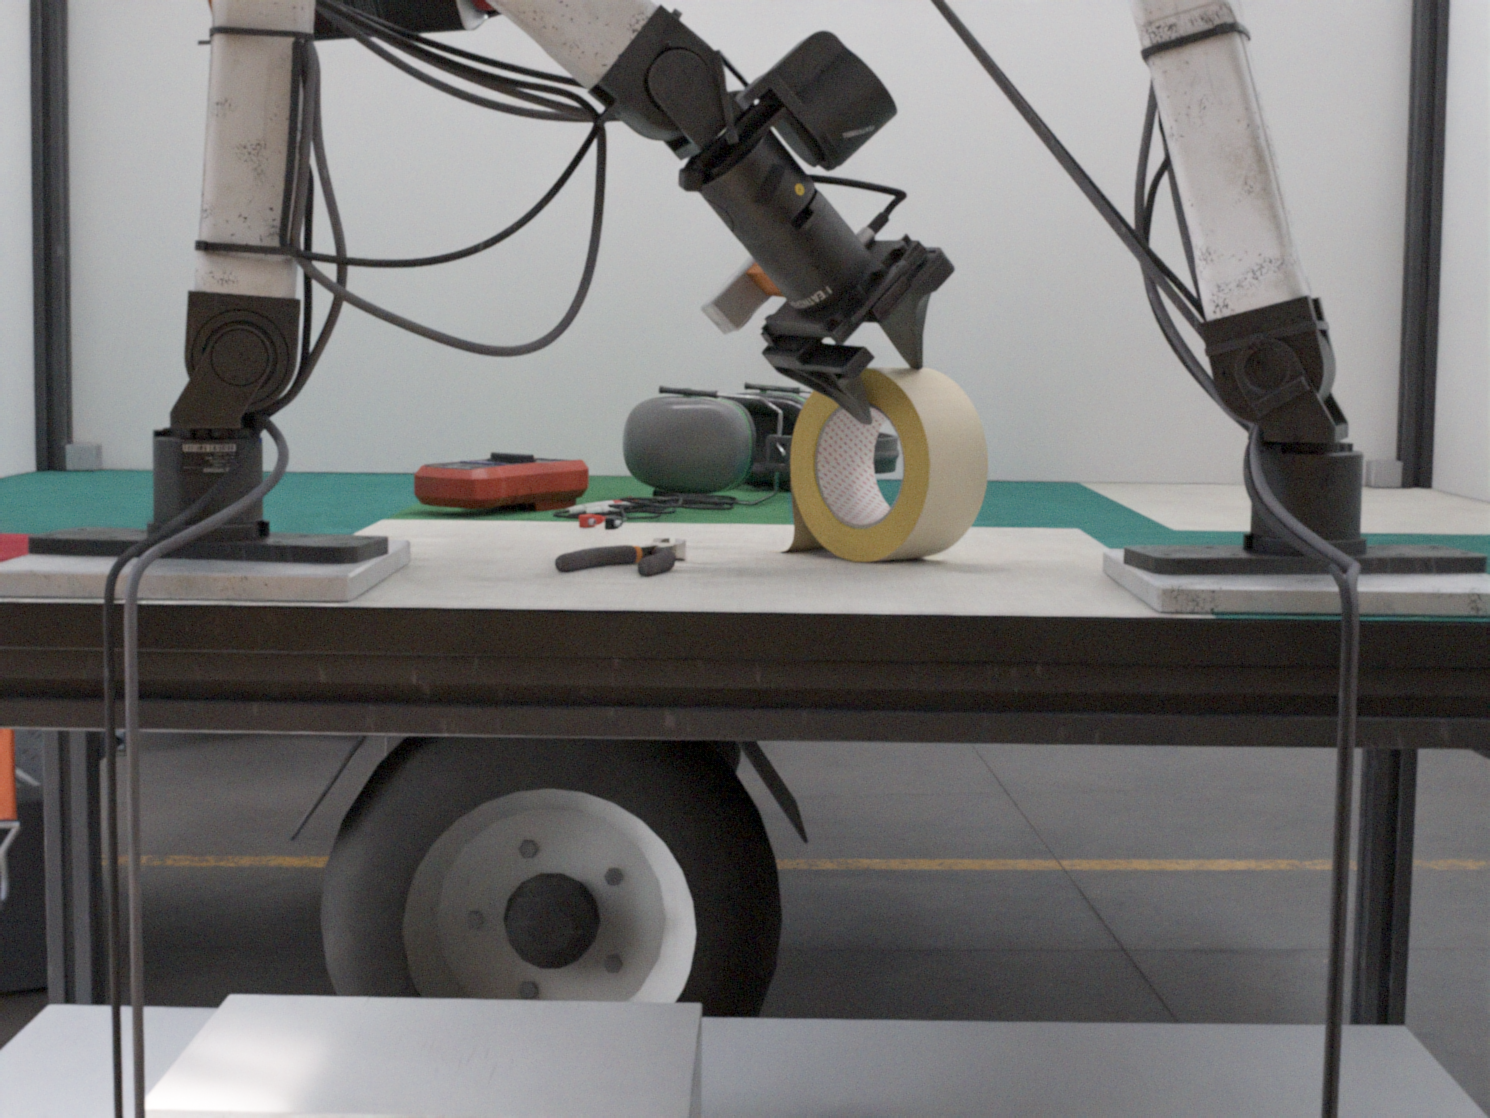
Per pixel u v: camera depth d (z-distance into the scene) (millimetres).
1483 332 2067
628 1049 1807
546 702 1213
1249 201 1264
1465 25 2128
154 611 1190
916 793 4518
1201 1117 1980
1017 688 1199
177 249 2243
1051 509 1903
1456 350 2149
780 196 1315
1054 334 2241
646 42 1285
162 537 1199
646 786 2459
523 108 1406
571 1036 1839
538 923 2489
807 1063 2117
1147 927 3512
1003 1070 2103
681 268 2239
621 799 2459
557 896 2490
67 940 2267
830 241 1333
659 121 1291
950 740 1203
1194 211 1276
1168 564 1246
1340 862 1155
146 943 3346
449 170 2232
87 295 2248
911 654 1188
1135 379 2245
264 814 4244
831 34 1319
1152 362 2243
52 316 2221
